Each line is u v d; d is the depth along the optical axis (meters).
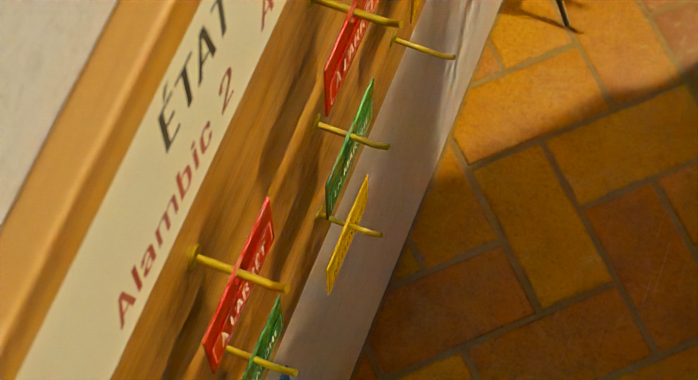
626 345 1.844
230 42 0.545
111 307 0.515
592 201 1.918
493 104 1.968
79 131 0.441
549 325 1.853
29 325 0.434
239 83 0.583
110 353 0.537
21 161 0.431
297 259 0.909
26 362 0.442
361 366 1.832
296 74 0.693
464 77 1.879
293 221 0.841
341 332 1.523
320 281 1.205
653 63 1.992
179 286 0.612
